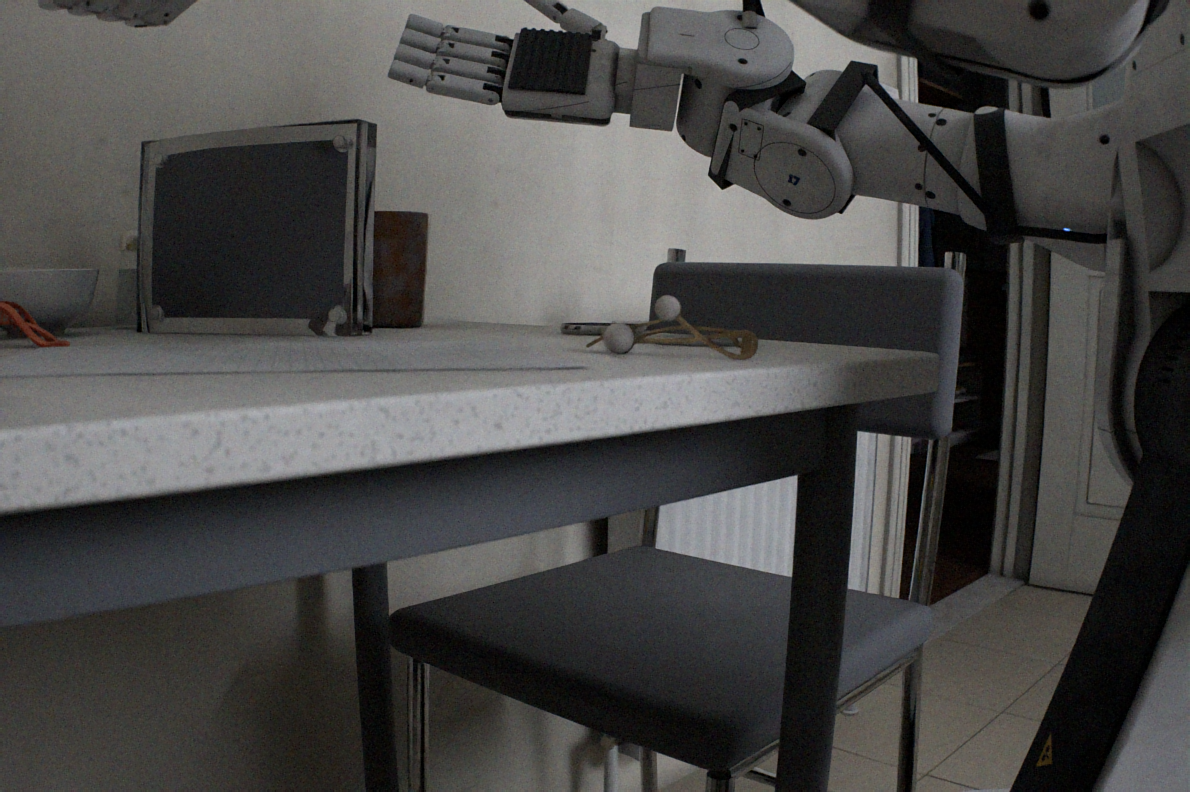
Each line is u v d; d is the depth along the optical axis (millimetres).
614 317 1388
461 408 362
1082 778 494
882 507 1995
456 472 428
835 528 644
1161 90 490
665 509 1347
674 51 713
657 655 840
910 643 935
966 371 5413
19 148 797
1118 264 573
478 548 1251
